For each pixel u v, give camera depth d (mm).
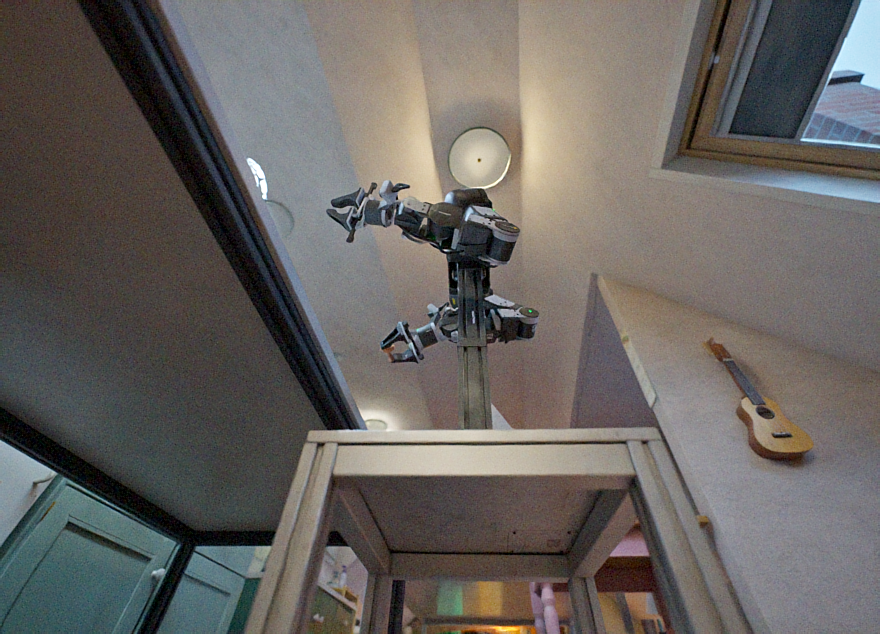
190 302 609
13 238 534
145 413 841
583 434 420
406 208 804
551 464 399
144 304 615
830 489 1288
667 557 329
